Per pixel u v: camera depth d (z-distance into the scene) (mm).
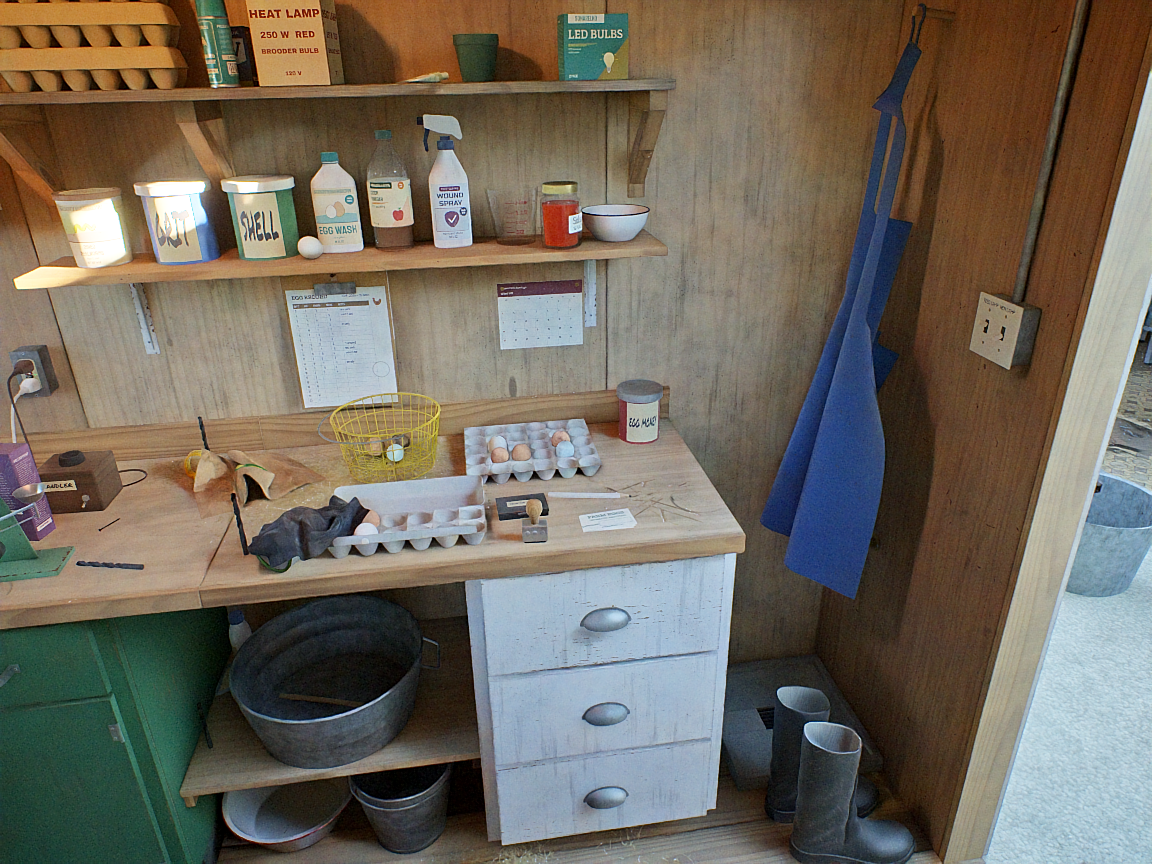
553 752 1668
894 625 1936
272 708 1846
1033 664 1578
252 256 1560
